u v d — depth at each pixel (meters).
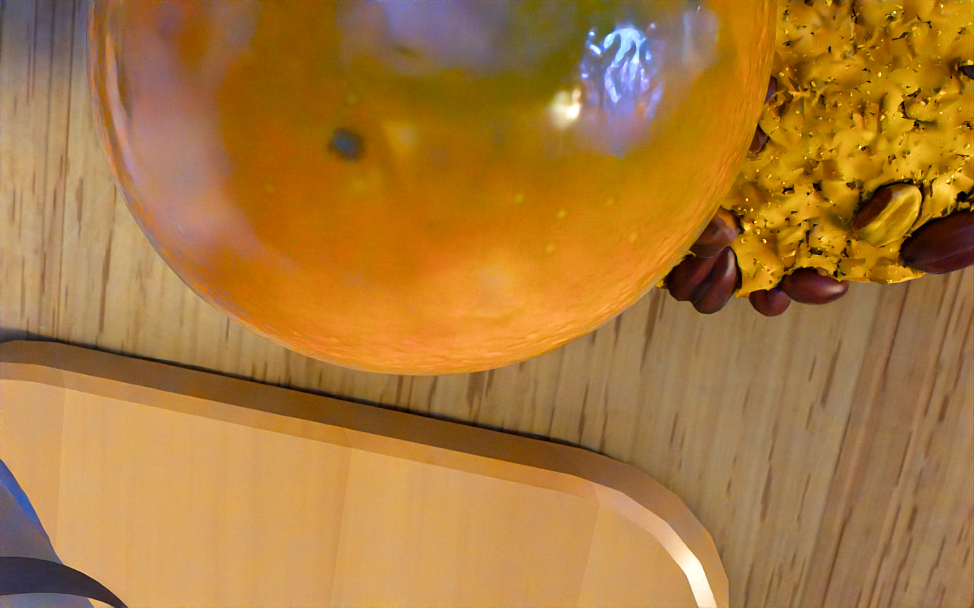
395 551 0.394
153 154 0.284
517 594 0.389
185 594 0.414
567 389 0.381
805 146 0.334
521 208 0.269
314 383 0.398
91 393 0.400
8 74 0.390
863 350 0.360
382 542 0.394
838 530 0.376
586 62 0.264
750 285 0.351
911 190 0.332
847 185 0.335
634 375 0.376
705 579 0.377
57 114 0.390
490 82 0.262
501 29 0.261
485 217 0.269
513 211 0.269
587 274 0.280
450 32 0.261
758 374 0.368
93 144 0.391
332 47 0.264
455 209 0.269
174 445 0.399
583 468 0.379
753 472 0.376
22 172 0.398
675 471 0.381
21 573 0.128
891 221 0.335
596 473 0.378
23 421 0.408
